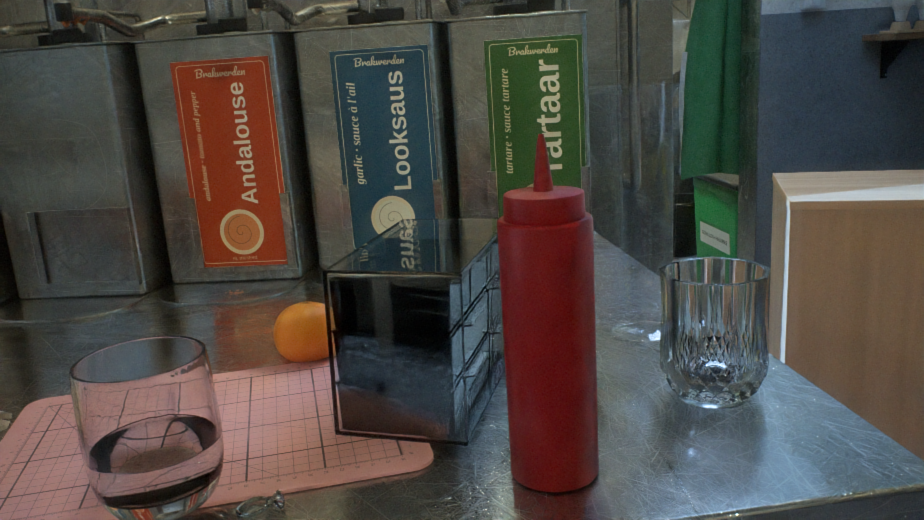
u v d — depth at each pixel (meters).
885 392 1.658
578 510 0.465
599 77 1.198
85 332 0.850
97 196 0.937
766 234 2.679
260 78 0.922
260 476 0.522
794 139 2.612
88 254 0.954
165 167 0.966
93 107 0.909
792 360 1.690
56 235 0.952
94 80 0.901
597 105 1.208
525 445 0.483
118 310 0.916
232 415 0.616
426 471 0.521
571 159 0.996
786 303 1.670
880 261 1.595
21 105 0.918
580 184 1.003
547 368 0.464
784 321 1.703
